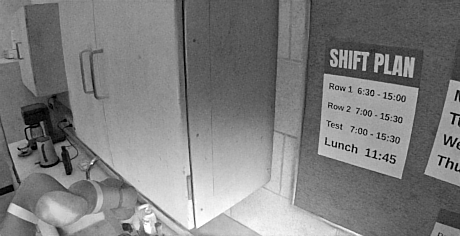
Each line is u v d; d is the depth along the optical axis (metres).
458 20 0.406
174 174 0.613
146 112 0.629
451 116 0.457
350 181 0.653
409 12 0.466
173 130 0.568
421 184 0.528
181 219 0.650
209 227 1.178
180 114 0.540
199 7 0.504
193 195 0.619
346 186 0.664
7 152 2.376
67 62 1.004
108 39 0.685
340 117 0.632
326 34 0.603
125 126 0.733
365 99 0.579
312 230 0.791
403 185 0.558
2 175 2.949
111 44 0.678
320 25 0.607
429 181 0.514
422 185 0.527
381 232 0.619
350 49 0.573
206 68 0.556
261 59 0.676
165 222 1.436
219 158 0.650
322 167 0.701
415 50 0.478
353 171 0.641
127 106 0.693
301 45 0.670
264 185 0.883
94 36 0.749
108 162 0.918
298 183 0.769
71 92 1.051
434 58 0.456
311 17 0.616
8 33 2.671
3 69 2.194
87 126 0.993
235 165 0.702
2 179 2.955
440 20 0.429
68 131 2.502
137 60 0.601
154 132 0.626
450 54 0.433
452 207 0.486
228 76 0.606
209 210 0.671
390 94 0.536
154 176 0.687
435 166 0.499
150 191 0.730
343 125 0.632
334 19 0.579
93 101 0.875
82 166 1.984
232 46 0.592
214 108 0.599
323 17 0.596
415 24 0.464
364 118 0.591
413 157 0.530
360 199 0.643
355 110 0.602
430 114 0.487
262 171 0.806
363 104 0.585
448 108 0.458
